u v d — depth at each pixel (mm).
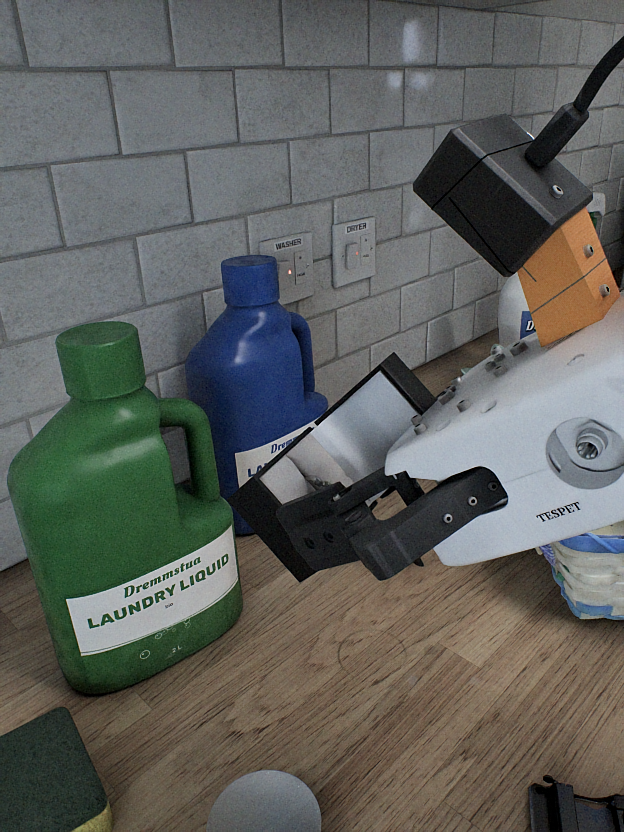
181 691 530
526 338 252
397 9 854
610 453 185
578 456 191
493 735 482
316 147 821
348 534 219
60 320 645
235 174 745
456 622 586
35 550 467
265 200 786
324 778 457
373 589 630
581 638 563
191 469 549
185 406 518
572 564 541
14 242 592
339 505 238
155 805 445
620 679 522
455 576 641
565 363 185
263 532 294
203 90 686
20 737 460
